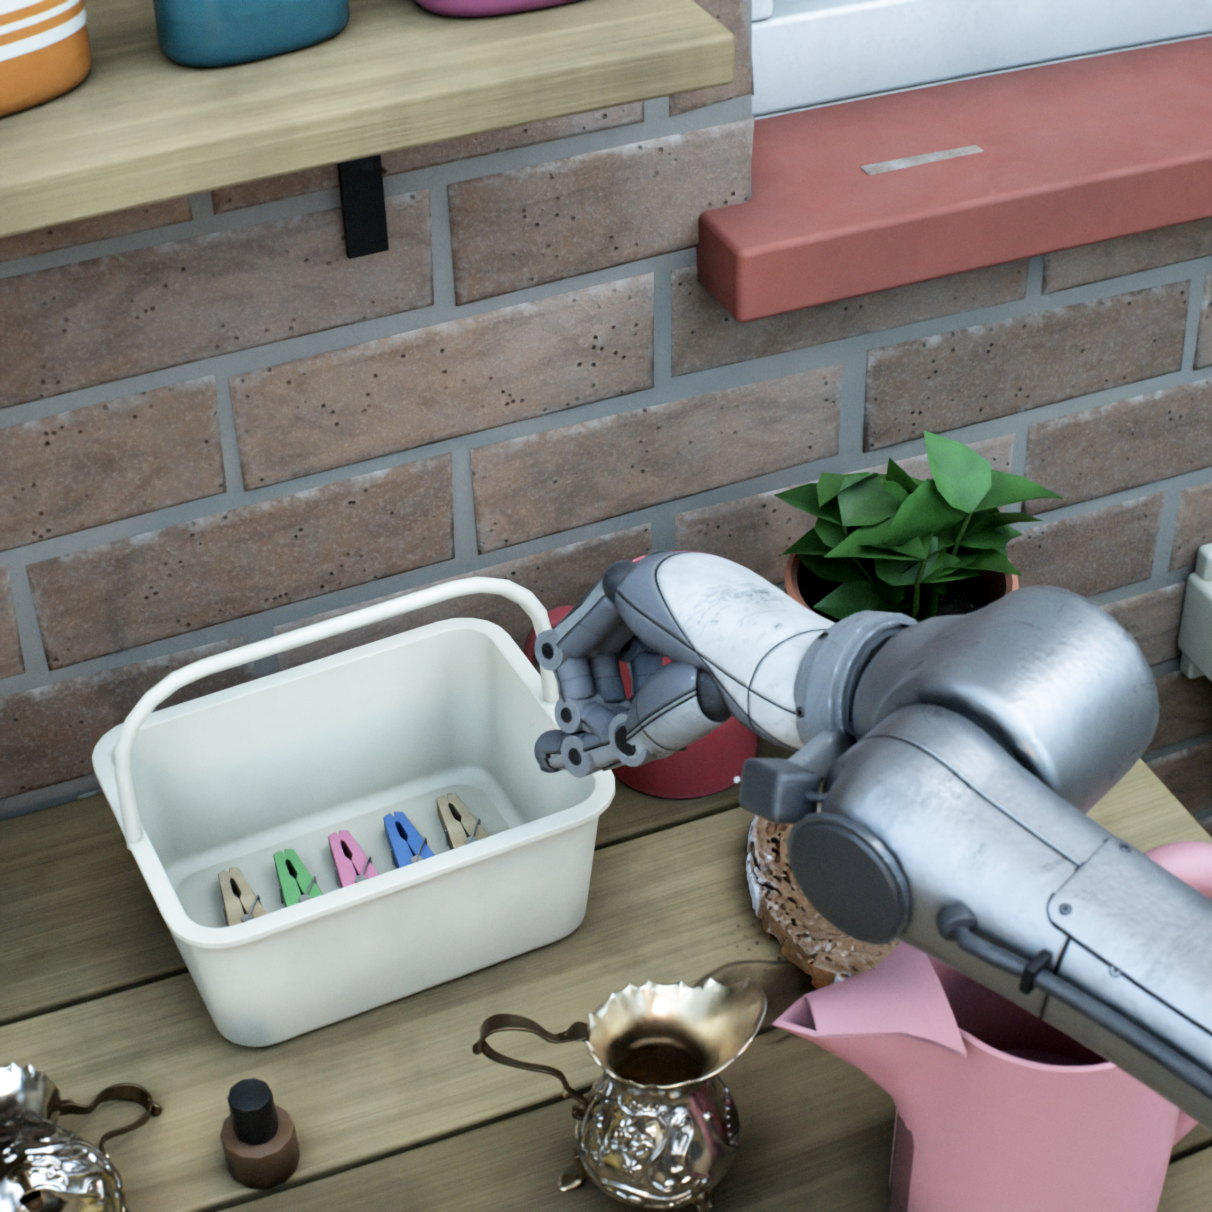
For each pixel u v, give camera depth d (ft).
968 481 3.488
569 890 3.364
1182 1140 3.088
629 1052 2.997
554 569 3.894
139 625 3.617
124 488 3.463
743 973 3.382
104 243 3.223
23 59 2.618
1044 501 4.264
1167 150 3.741
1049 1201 2.742
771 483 3.984
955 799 2.342
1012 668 2.448
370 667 3.567
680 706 2.816
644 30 2.788
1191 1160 3.058
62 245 3.189
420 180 3.370
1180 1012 2.186
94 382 3.335
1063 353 4.068
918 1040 2.687
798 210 3.585
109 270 3.241
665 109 3.464
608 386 3.714
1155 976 2.204
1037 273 3.947
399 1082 3.228
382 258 3.411
